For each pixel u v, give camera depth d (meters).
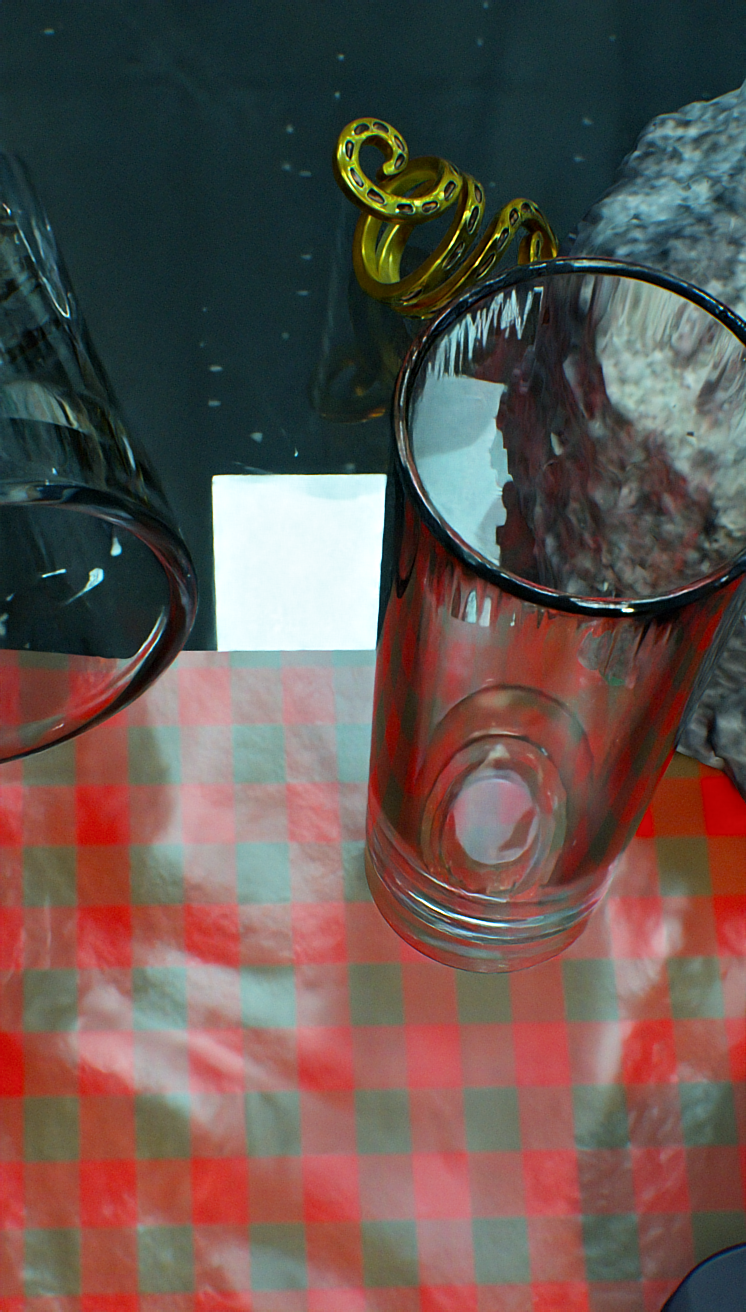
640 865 0.381
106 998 0.369
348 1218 0.359
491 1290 0.357
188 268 0.427
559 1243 0.360
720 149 0.372
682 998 0.374
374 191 0.393
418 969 0.373
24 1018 0.367
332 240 0.431
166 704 0.386
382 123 0.397
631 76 0.447
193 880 0.376
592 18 0.451
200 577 0.407
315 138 0.438
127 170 0.433
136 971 0.370
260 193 0.433
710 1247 0.361
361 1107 0.365
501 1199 0.362
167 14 0.446
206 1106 0.364
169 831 0.379
